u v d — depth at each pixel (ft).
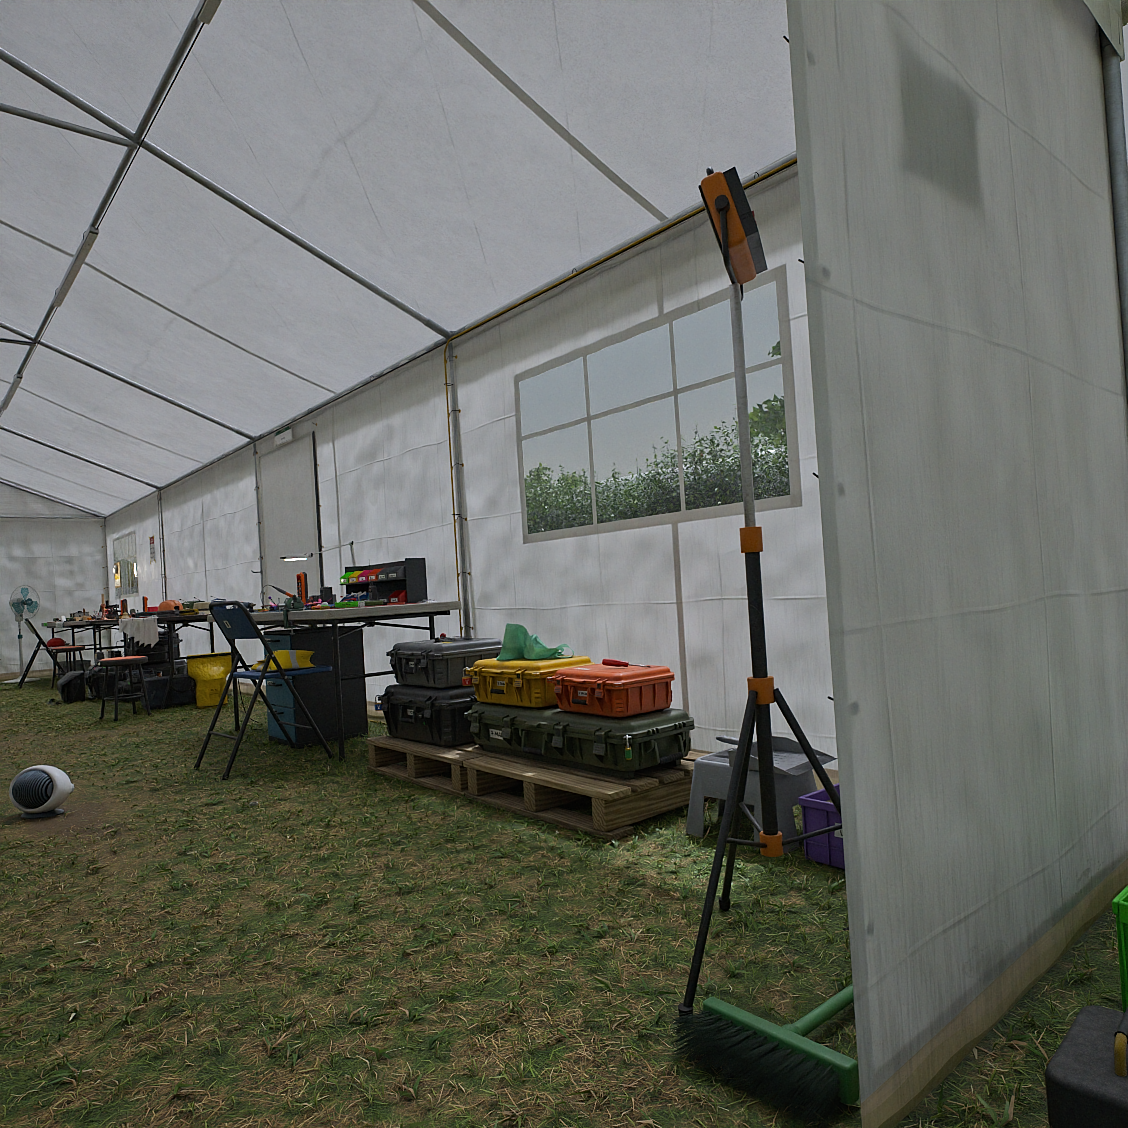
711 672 9.747
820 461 3.338
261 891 7.011
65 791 10.155
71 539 35.414
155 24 9.055
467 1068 4.146
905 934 3.587
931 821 3.808
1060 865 4.883
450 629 14.241
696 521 9.851
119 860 8.151
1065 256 5.591
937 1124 3.566
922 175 4.134
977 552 4.321
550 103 8.783
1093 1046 3.589
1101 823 5.415
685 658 10.054
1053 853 4.818
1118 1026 3.490
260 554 21.293
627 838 7.854
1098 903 5.308
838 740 3.312
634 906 6.186
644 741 8.210
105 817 9.933
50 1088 4.256
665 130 8.817
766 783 5.097
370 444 16.357
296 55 8.980
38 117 9.992
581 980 5.072
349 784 10.912
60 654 34.903
